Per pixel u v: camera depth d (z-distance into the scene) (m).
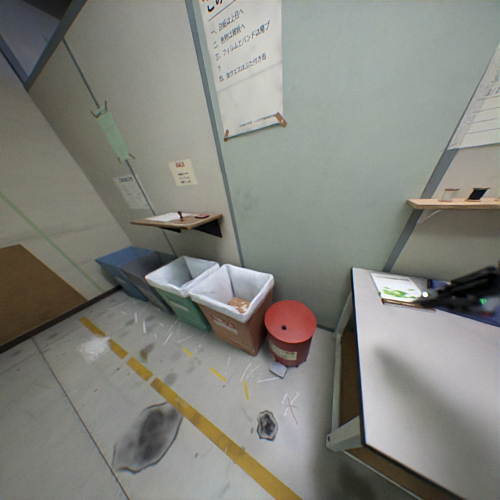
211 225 0.990
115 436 0.781
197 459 0.693
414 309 0.527
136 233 1.724
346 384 0.775
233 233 1.043
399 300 0.554
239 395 0.886
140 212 1.425
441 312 0.512
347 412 0.685
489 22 0.331
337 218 0.694
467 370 0.366
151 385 0.969
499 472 0.245
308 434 0.731
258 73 0.535
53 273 1.431
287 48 0.475
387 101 0.449
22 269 1.280
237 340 1.034
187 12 0.527
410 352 0.412
